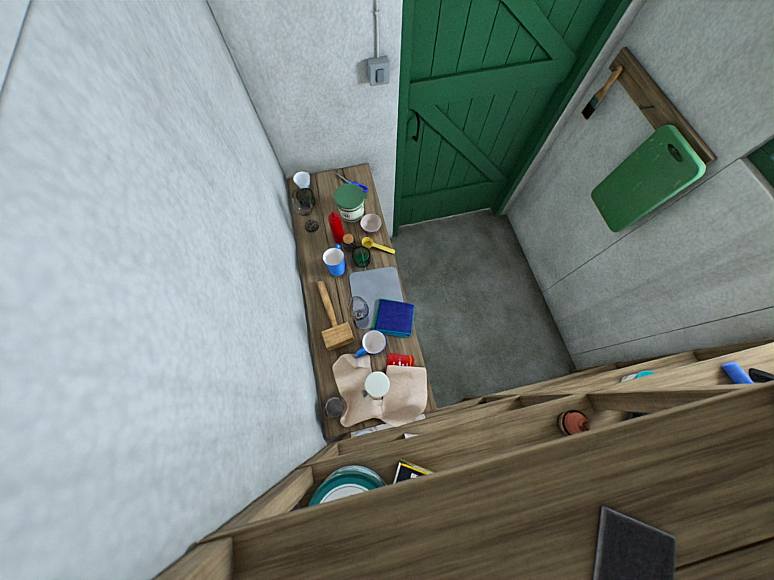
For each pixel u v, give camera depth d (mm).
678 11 1027
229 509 424
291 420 778
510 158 1890
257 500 476
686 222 1143
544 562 324
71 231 276
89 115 328
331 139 1362
